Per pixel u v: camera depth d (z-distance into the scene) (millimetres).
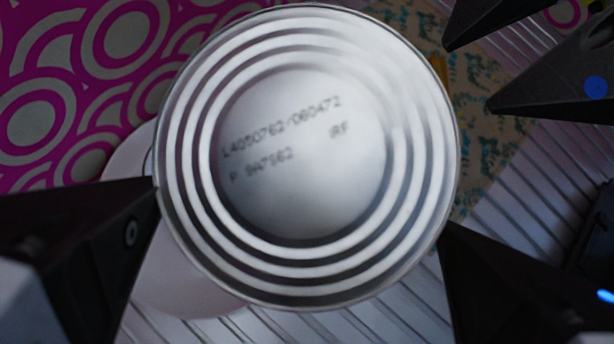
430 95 84
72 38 272
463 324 82
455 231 98
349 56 86
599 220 438
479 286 78
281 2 510
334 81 86
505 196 487
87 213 64
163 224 441
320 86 87
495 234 475
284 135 87
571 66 95
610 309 57
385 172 84
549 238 472
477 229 471
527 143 516
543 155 512
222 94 89
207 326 417
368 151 85
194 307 399
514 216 479
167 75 430
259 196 87
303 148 87
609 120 101
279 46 89
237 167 88
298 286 86
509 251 87
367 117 85
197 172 89
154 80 416
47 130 319
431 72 84
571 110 101
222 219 88
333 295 85
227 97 89
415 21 570
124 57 347
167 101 91
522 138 517
